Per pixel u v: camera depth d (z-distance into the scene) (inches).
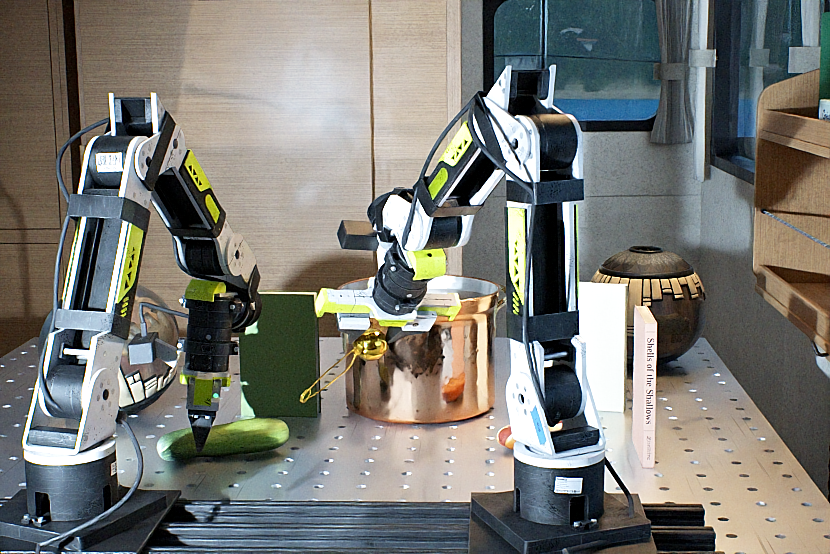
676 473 62.02
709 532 52.18
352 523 53.66
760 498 58.40
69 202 54.90
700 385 78.34
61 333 54.15
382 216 60.92
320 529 53.07
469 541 50.89
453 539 52.93
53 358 53.67
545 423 50.75
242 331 67.66
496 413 72.77
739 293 122.84
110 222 56.55
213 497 59.42
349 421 71.53
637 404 64.92
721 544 53.00
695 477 61.40
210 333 63.83
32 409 52.90
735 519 55.82
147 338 63.97
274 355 72.10
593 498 51.22
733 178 125.52
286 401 72.46
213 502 56.48
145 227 55.87
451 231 58.70
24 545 51.04
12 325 131.50
